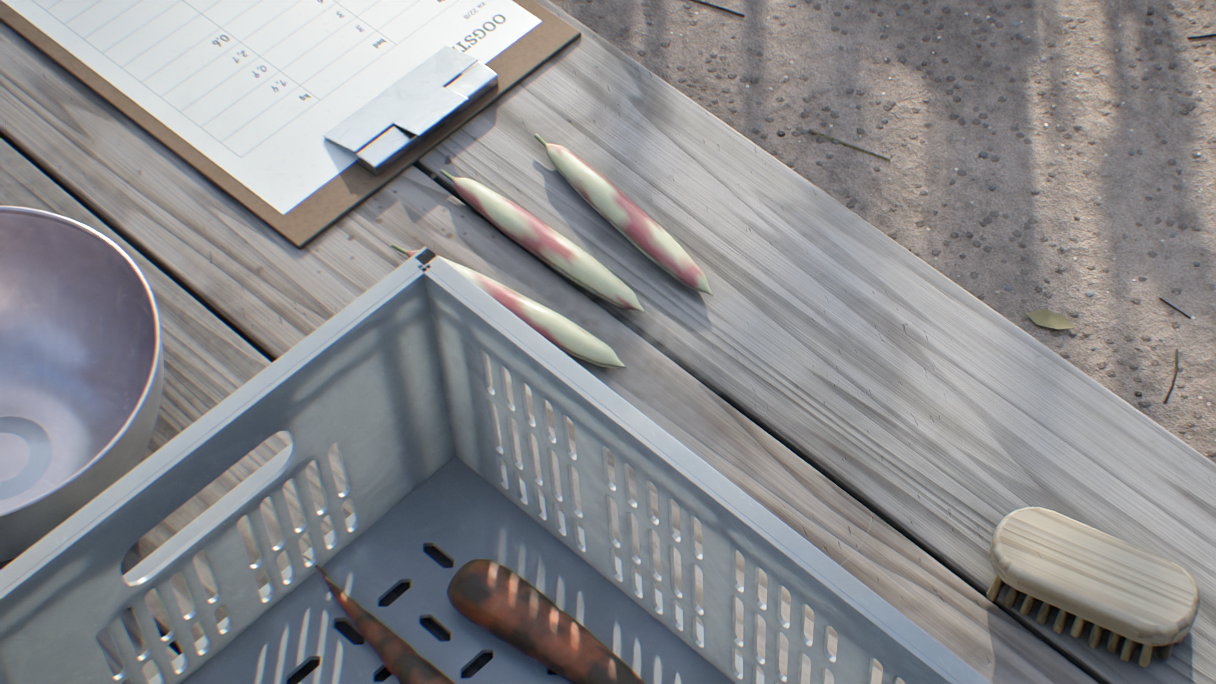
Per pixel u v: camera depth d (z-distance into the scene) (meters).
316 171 1.307
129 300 1.183
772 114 2.426
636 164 1.326
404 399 1.109
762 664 1.071
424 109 1.323
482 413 1.118
